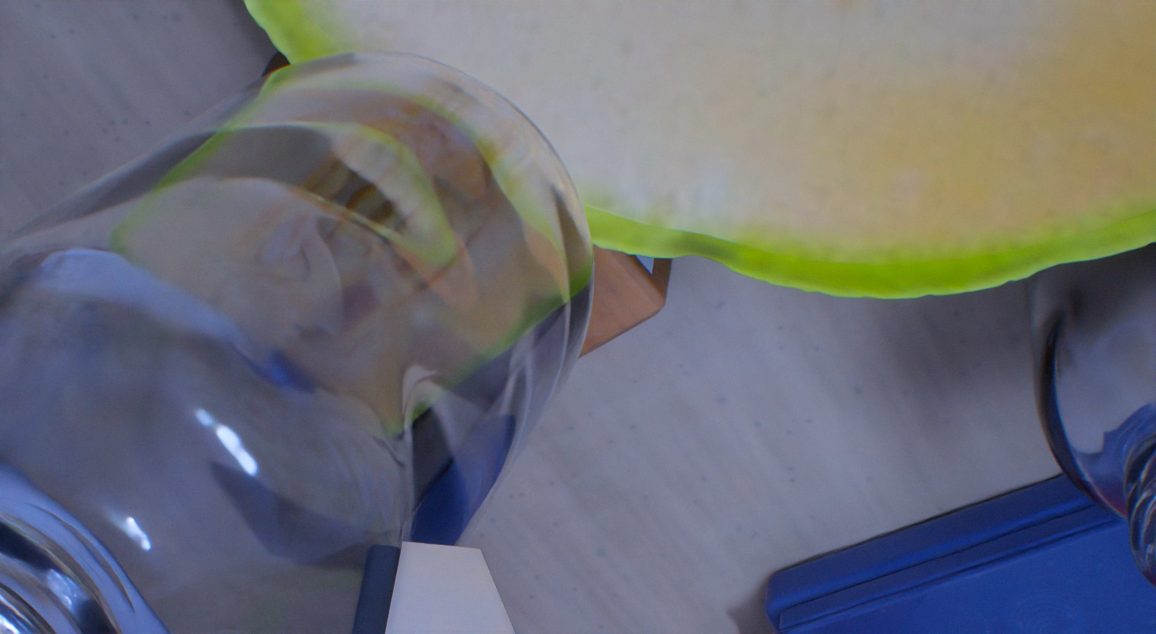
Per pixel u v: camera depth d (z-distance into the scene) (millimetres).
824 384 337
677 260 326
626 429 349
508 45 223
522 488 361
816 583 354
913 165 225
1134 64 211
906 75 217
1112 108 215
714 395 342
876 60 217
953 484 346
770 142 226
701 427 346
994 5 210
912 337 328
